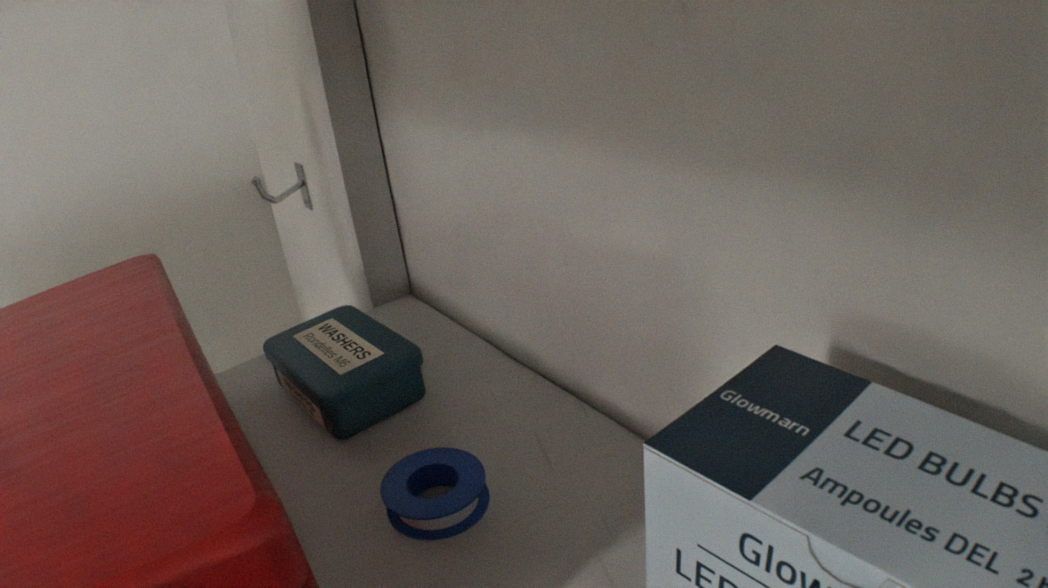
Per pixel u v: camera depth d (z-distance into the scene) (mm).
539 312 421
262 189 691
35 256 714
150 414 247
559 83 328
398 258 556
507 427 397
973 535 136
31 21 635
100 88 705
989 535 134
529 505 338
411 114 464
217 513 194
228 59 782
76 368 288
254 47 710
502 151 390
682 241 300
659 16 262
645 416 369
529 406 412
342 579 308
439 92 423
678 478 181
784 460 172
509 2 335
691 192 285
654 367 348
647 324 340
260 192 690
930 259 203
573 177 347
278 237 888
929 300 208
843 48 203
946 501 147
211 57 769
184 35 742
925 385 220
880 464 163
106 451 227
